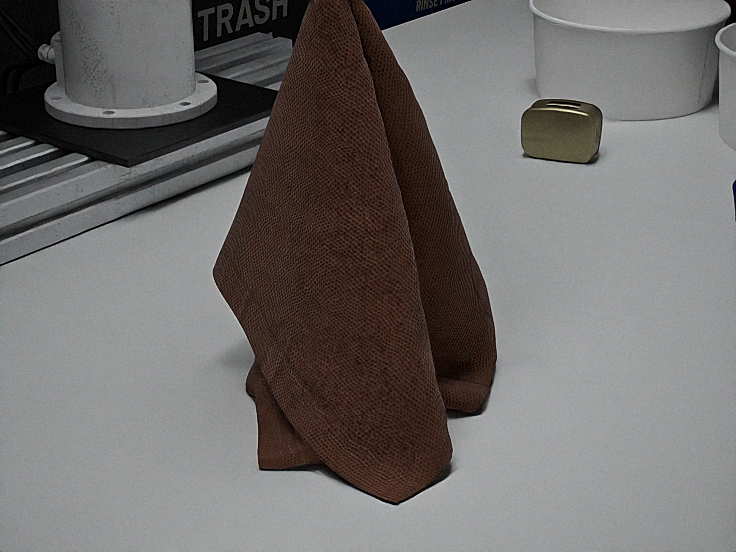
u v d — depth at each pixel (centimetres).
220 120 113.2
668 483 76.8
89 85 112.2
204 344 90.7
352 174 77.1
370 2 264.6
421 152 79.5
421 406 76.6
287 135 79.8
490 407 83.8
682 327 92.7
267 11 244.9
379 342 76.8
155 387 85.9
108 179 106.5
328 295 78.0
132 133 110.6
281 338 80.6
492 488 76.4
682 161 118.8
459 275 83.3
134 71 111.3
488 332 86.7
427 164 79.8
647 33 123.8
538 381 86.5
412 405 76.6
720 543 72.0
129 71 111.2
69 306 95.5
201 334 91.9
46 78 241.7
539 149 118.8
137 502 75.3
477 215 108.9
